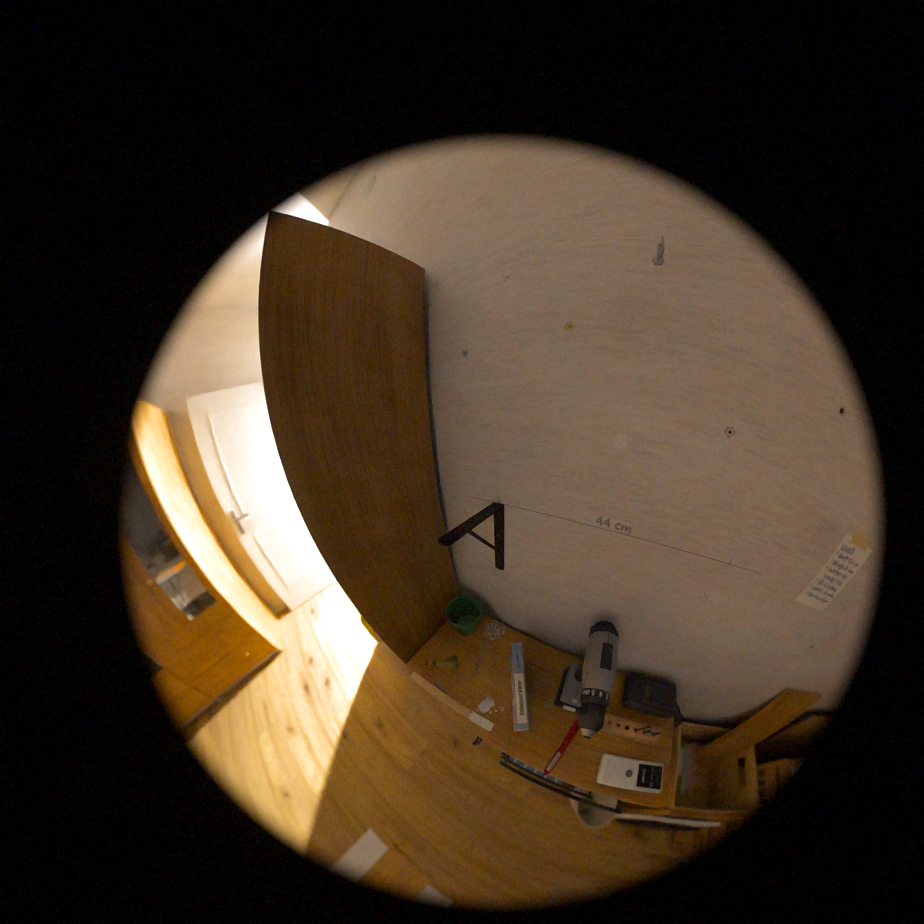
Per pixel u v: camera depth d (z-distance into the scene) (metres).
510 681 0.402
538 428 0.269
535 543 0.370
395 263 0.141
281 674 0.661
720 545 0.182
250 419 0.628
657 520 0.230
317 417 0.176
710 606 0.215
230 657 0.417
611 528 0.275
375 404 0.245
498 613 0.570
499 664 0.445
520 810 0.334
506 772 0.502
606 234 0.076
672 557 0.234
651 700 0.272
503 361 0.242
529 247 0.123
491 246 0.137
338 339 0.152
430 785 0.415
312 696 0.638
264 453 0.800
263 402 0.670
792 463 0.083
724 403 0.120
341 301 0.123
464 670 0.426
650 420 0.183
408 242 0.159
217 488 0.523
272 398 0.115
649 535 0.245
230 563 0.661
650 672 0.348
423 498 0.400
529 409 0.261
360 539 0.287
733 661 0.202
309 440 0.176
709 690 0.257
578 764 0.212
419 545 0.421
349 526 0.264
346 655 0.962
